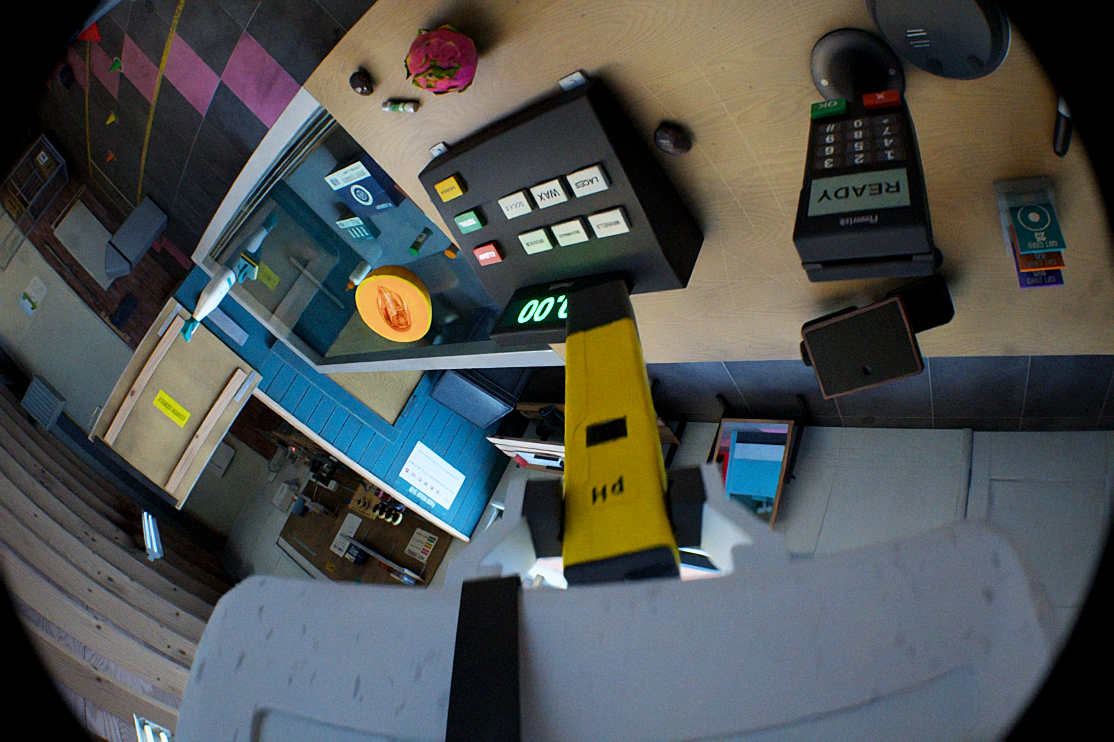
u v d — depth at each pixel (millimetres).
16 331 4100
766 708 73
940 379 1789
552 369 3275
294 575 4705
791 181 482
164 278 5776
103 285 5010
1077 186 261
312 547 4755
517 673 83
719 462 2557
